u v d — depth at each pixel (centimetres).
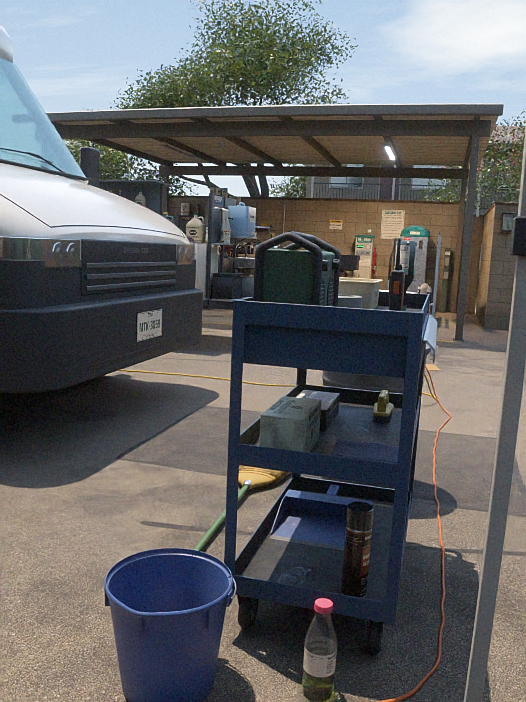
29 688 134.7
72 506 233.0
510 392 91.1
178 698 129.0
